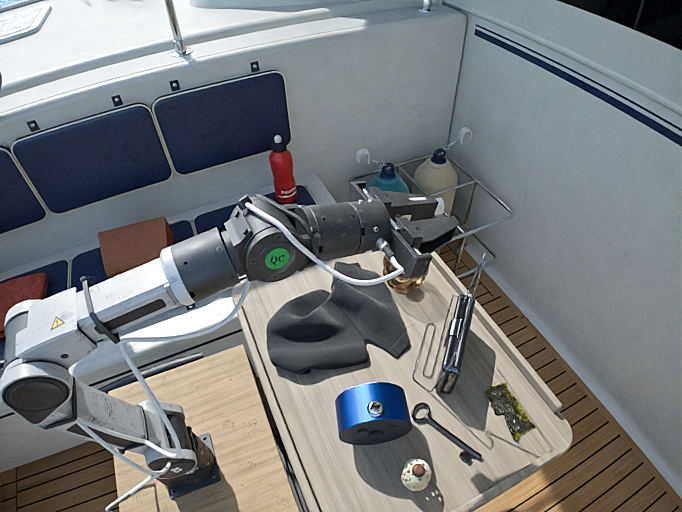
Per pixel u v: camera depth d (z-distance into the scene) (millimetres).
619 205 1078
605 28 905
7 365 316
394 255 404
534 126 1274
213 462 655
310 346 731
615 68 930
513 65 1262
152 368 876
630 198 1038
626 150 1002
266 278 378
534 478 1174
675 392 1065
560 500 1123
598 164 1099
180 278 344
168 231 1213
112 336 343
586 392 1361
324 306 784
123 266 1114
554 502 1121
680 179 889
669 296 1010
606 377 1315
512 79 1288
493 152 1504
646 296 1081
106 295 343
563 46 1047
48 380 319
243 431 698
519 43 1205
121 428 455
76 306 338
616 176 1057
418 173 1598
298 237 366
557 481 1162
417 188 1612
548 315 1509
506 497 1142
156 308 355
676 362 1040
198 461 599
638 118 938
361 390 569
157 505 610
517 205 1479
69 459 1240
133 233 1145
